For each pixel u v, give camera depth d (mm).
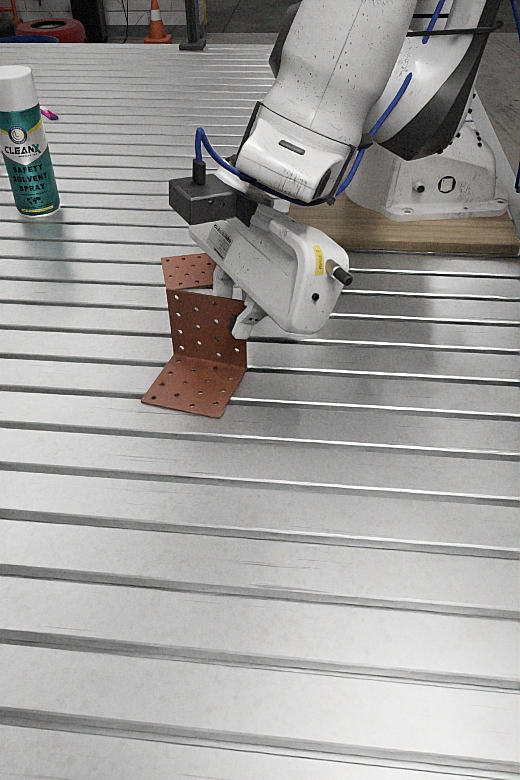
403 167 872
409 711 414
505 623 458
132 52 1672
